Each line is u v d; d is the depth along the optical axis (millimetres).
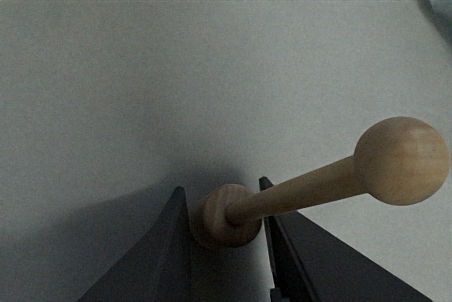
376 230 172
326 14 195
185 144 159
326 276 86
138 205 148
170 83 164
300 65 184
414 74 201
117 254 141
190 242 149
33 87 148
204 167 158
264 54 180
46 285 133
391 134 53
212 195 130
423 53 206
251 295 151
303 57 185
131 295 87
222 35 176
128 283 91
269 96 175
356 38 197
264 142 169
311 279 86
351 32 197
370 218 173
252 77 175
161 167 154
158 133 157
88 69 156
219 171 160
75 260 137
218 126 165
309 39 189
